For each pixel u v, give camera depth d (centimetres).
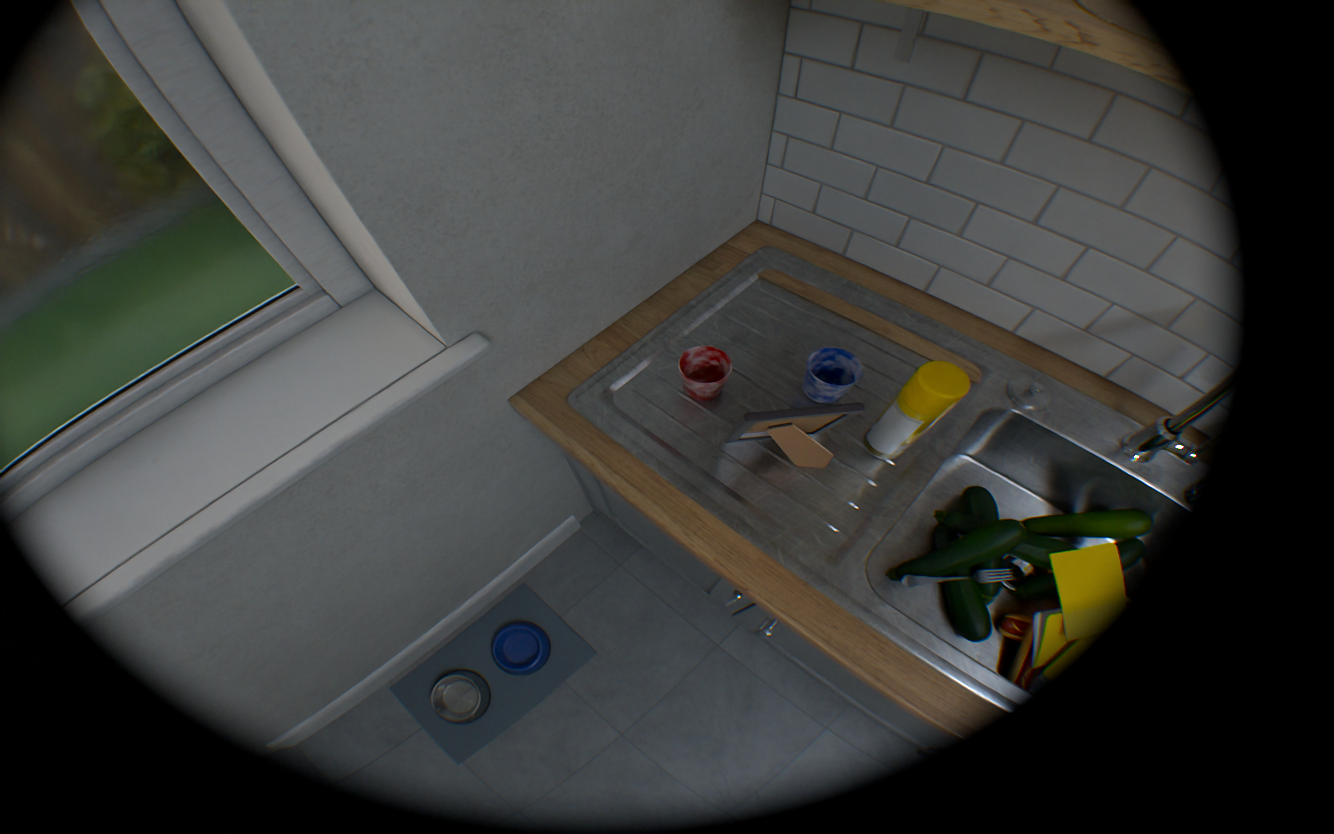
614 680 124.2
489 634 134.1
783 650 108.1
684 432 77.1
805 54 74.1
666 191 78.4
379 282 68.2
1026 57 54.4
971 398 74.9
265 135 52.3
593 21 50.9
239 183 53.6
